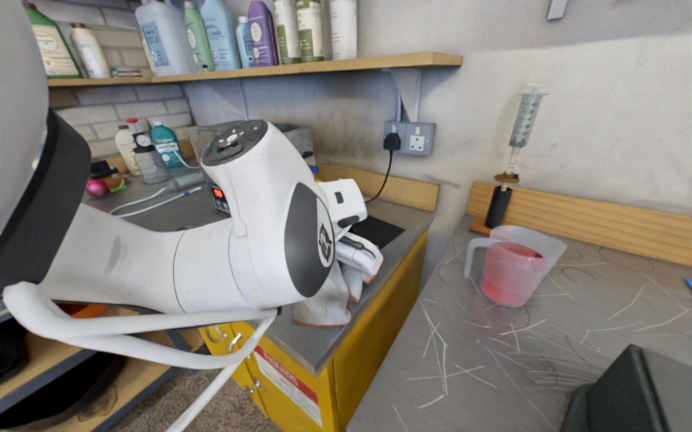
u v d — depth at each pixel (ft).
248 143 0.674
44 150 0.308
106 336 0.339
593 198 1.865
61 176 0.315
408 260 2.269
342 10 1.962
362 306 1.557
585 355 1.165
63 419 3.042
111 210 2.895
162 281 0.663
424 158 2.487
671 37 1.378
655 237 1.683
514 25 1.715
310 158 2.312
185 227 0.861
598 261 1.725
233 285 0.653
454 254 1.851
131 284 0.584
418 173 2.593
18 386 2.394
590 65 1.593
